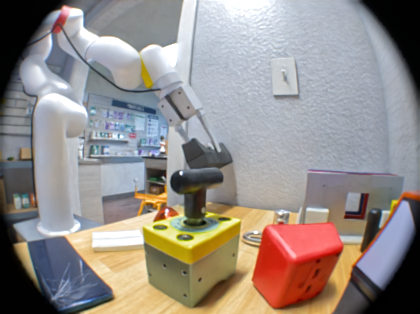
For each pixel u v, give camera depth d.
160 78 0.427
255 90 0.521
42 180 0.286
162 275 0.157
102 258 0.202
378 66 0.337
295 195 0.473
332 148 0.426
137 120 4.024
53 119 0.290
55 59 1.234
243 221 0.402
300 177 0.467
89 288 0.125
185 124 0.615
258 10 0.499
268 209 0.507
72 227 0.344
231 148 0.558
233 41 0.547
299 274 0.124
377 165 0.362
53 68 1.155
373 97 0.359
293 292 0.129
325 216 0.267
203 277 0.152
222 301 0.152
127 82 0.414
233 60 0.549
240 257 0.246
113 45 0.344
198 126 0.608
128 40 2.043
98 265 0.184
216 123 0.579
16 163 0.858
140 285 0.165
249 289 0.171
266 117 0.508
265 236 0.162
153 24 1.757
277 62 0.481
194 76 0.615
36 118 0.274
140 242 0.256
